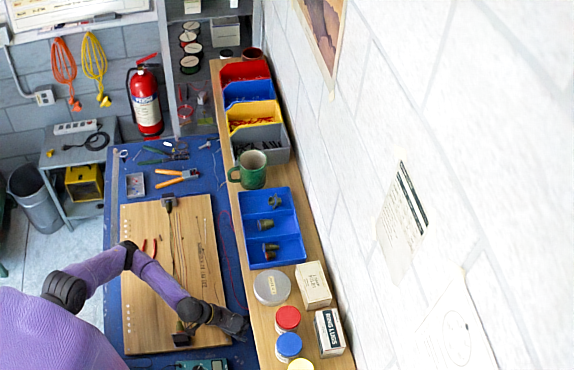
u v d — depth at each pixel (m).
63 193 2.927
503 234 0.449
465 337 0.535
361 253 0.942
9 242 2.630
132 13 2.096
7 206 2.811
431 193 0.607
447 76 0.527
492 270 0.475
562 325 0.354
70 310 1.033
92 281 1.138
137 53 2.293
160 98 2.554
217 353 1.437
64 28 2.000
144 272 1.317
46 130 2.450
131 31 2.187
